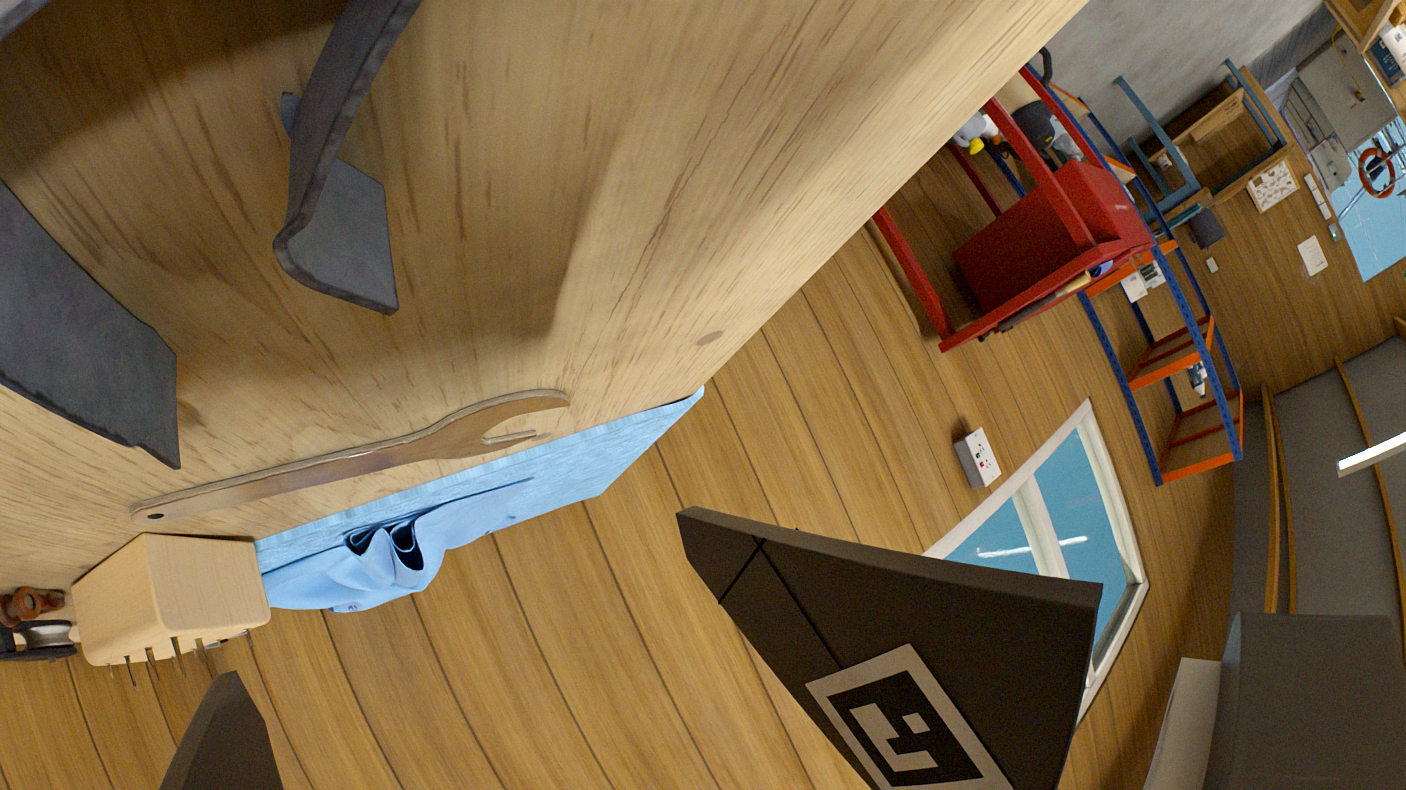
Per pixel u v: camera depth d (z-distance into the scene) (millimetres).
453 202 67
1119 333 1714
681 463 757
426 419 143
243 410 82
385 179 55
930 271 1189
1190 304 2891
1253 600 1527
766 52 64
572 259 100
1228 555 1808
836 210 129
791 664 73
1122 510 1285
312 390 93
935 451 969
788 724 662
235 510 126
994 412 1097
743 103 74
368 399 111
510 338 121
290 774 371
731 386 838
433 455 170
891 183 125
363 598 285
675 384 245
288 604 236
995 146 1447
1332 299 1582
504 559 612
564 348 143
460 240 76
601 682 597
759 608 77
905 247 1045
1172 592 1295
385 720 467
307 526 183
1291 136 1511
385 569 252
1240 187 1935
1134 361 1705
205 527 123
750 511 770
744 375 855
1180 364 1269
